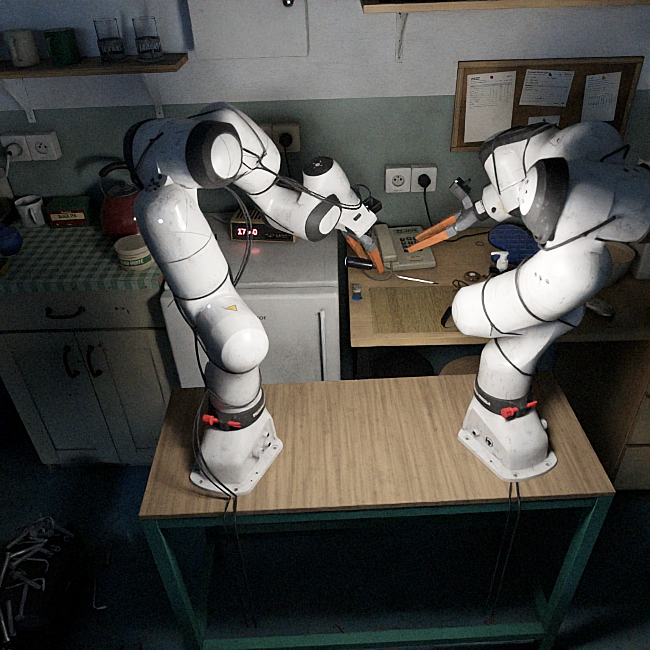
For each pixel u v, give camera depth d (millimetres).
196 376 1762
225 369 1076
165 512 1167
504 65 1746
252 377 1163
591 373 2071
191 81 1795
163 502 1187
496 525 1809
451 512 1194
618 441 1877
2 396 2177
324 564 1842
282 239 1822
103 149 1922
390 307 1677
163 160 911
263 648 1507
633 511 1960
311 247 1803
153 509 1173
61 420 2002
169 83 1799
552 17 1684
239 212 1871
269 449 1282
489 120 1847
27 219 1927
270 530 1794
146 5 1672
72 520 2007
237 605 1741
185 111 1849
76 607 1706
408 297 1716
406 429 1330
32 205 1907
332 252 1773
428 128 1876
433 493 1183
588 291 846
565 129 901
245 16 1571
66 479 2156
